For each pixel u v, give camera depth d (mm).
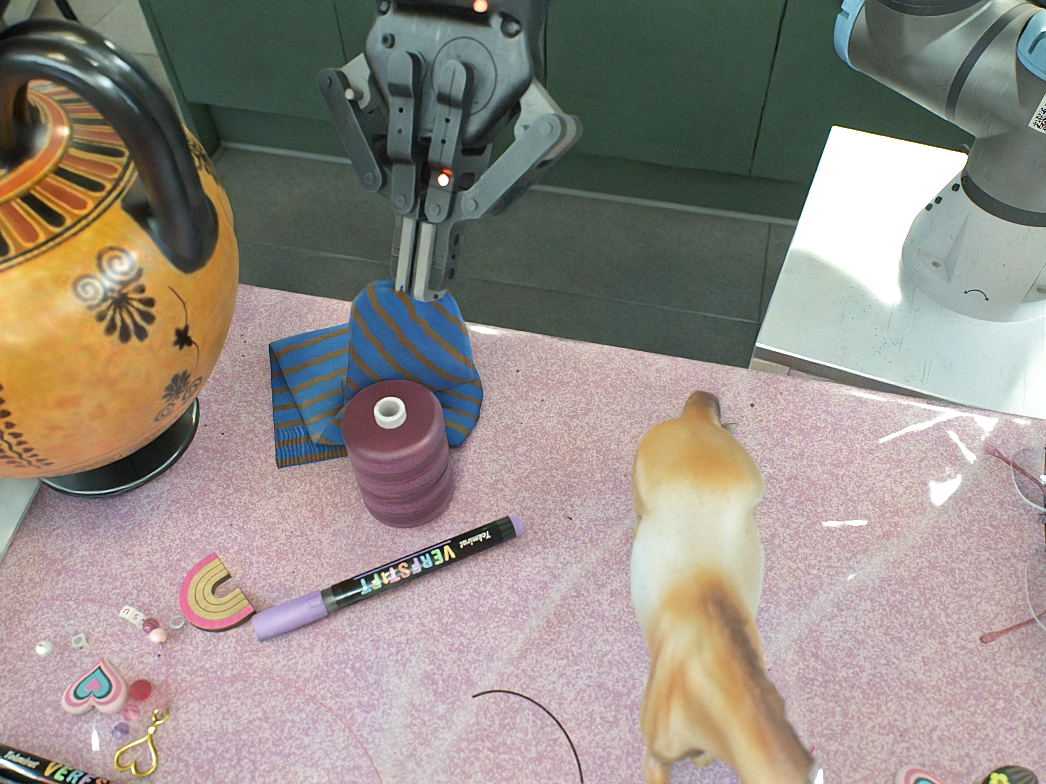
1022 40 570
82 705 395
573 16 1439
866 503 461
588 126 1596
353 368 431
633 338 1549
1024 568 435
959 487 466
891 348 657
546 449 487
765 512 459
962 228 654
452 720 394
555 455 485
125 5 2361
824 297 693
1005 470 472
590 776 377
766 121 1501
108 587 439
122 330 342
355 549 450
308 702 400
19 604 435
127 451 413
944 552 442
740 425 495
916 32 608
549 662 410
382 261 1691
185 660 414
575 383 517
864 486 467
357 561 446
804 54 1393
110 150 360
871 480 470
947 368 644
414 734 390
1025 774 366
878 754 380
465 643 417
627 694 399
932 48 612
